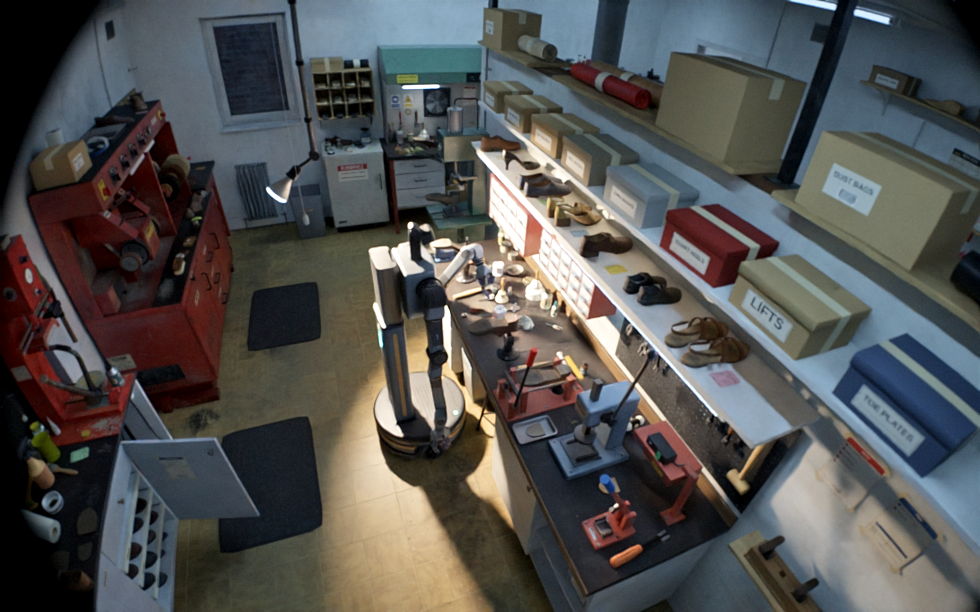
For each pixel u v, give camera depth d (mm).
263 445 2952
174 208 3664
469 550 2557
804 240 1324
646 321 1670
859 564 1304
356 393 3379
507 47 2857
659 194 1590
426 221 5543
